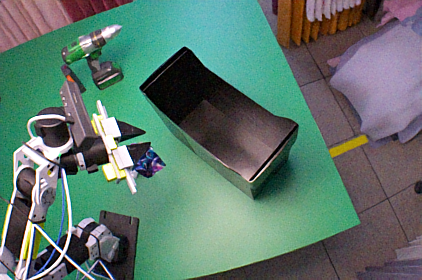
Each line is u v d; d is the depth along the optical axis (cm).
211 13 122.2
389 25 195.6
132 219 77.6
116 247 66.5
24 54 115.0
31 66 111.0
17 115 97.5
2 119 96.2
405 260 111.0
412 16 177.5
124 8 126.5
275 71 106.3
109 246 62.6
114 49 114.0
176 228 77.6
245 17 120.4
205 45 113.4
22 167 42.4
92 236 58.7
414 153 174.9
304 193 83.0
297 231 76.8
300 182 84.9
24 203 41.8
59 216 76.9
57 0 127.4
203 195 83.4
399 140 180.7
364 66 176.2
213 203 82.0
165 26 119.4
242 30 116.8
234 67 107.7
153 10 124.7
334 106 196.5
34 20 126.5
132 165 56.0
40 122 43.9
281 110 98.1
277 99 100.4
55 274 42.9
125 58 111.4
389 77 165.8
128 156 56.3
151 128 95.5
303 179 85.4
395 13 187.2
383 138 179.6
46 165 41.6
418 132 182.7
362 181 168.0
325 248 147.2
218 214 80.2
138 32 118.3
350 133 185.6
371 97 171.5
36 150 46.8
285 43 217.7
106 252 61.8
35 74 108.5
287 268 141.7
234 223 78.7
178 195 83.3
